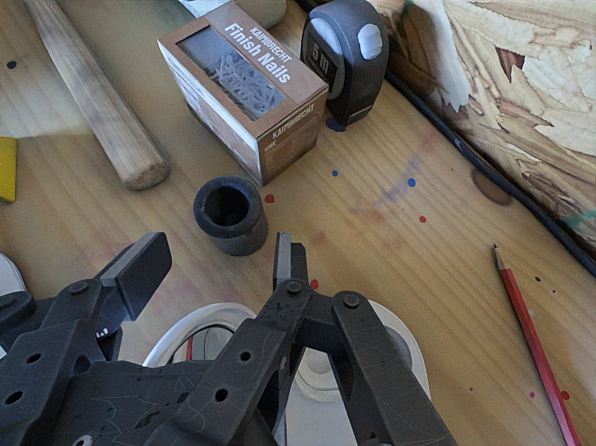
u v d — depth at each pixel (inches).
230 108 5.57
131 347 6.26
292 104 5.71
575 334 7.02
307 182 7.86
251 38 6.19
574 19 5.29
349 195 7.82
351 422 2.79
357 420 2.60
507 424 6.27
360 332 2.78
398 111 8.87
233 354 2.31
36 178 7.36
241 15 6.39
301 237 7.34
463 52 7.24
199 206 5.28
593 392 6.61
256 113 6.78
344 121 8.26
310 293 3.31
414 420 2.04
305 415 5.29
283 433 5.24
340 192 7.83
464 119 8.35
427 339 6.74
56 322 2.83
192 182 7.62
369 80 7.14
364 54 6.47
